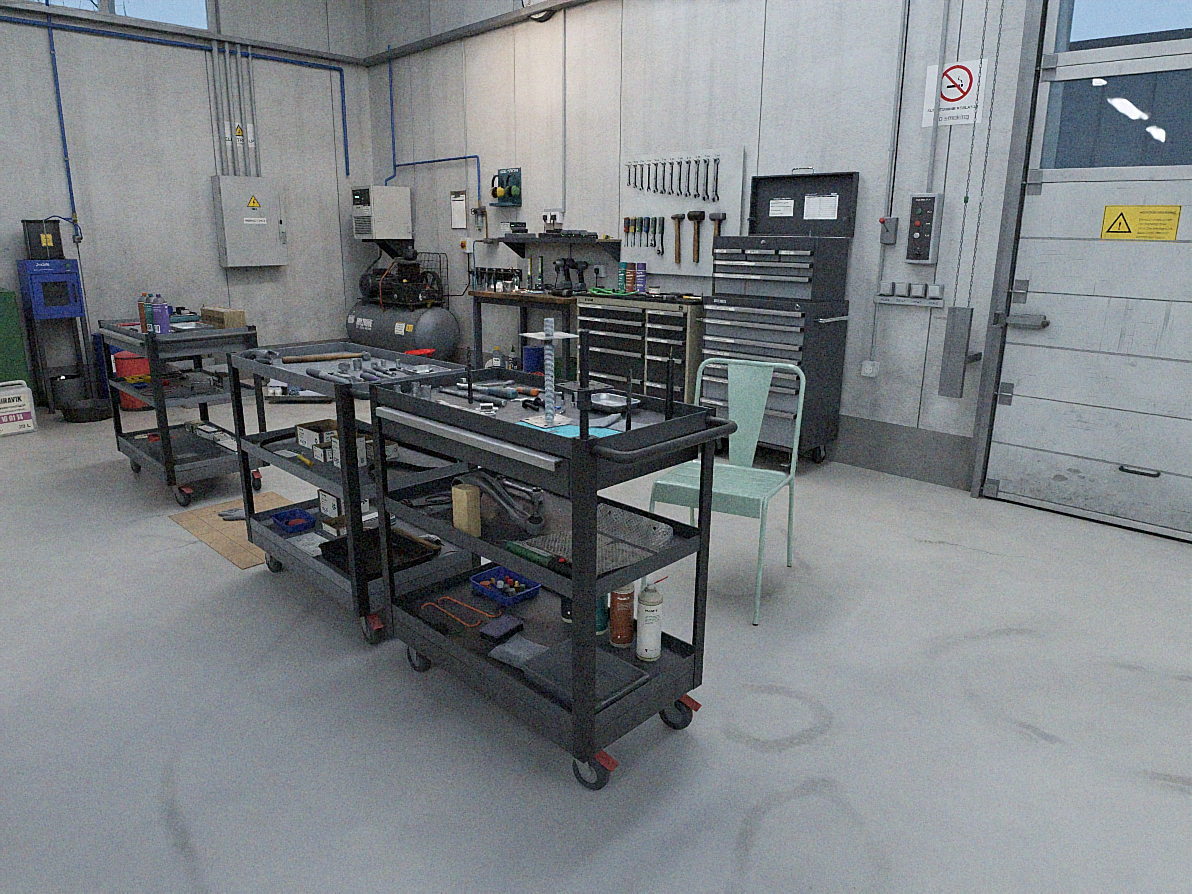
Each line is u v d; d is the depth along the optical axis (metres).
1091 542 3.364
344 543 2.710
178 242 6.395
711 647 2.478
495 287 5.690
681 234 5.039
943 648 2.474
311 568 2.581
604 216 5.524
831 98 4.187
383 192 6.906
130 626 2.548
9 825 1.653
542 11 5.502
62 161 5.678
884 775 1.876
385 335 6.861
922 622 2.646
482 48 6.111
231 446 3.930
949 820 1.723
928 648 2.474
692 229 4.970
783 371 4.164
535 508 1.970
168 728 2.017
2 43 5.263
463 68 6.288
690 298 4.846
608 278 5.607
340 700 2.164
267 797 1.775
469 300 6.832
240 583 2.888
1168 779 1.844
